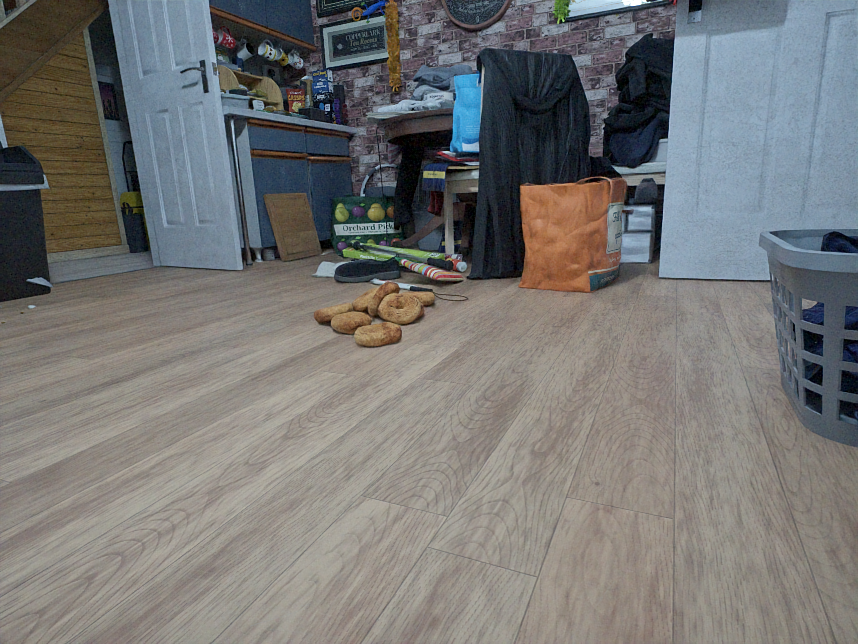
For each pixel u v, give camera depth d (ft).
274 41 11.790
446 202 8.512
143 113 9.459
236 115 9.250
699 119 6.036
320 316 4.934
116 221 13.191
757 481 2.097
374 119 8.947
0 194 6.843
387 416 2.864
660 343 3.965
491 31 10.717
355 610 1.530
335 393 3.233
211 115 8.511
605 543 1.771
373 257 8.308
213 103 8.421
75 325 5.428
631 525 1.859
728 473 2.163
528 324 4.689
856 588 1.532
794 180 5.796
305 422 2.832
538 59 7.128
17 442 2.737
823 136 5.605
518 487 2.126
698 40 5.861
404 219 10.773
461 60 11.114
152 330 5.067
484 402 2.998
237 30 10.925
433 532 1.867
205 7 8.081
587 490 2.085
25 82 11.168
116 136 15.958
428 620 1.483
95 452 2.588
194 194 9.267
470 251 10.646
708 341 3.964
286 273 8.599
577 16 9.941
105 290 7.637
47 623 1.530
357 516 1.979
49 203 11.753
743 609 1.474
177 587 1.652
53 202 11.827
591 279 5.943
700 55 5.886
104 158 12.810
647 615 1.468
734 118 5.897
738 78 5.794
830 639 1.367
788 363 2.736
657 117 8.441
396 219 10.817
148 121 9.461
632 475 2.179
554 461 2.317
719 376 3.243
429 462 2.354
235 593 1.616
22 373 3.898
